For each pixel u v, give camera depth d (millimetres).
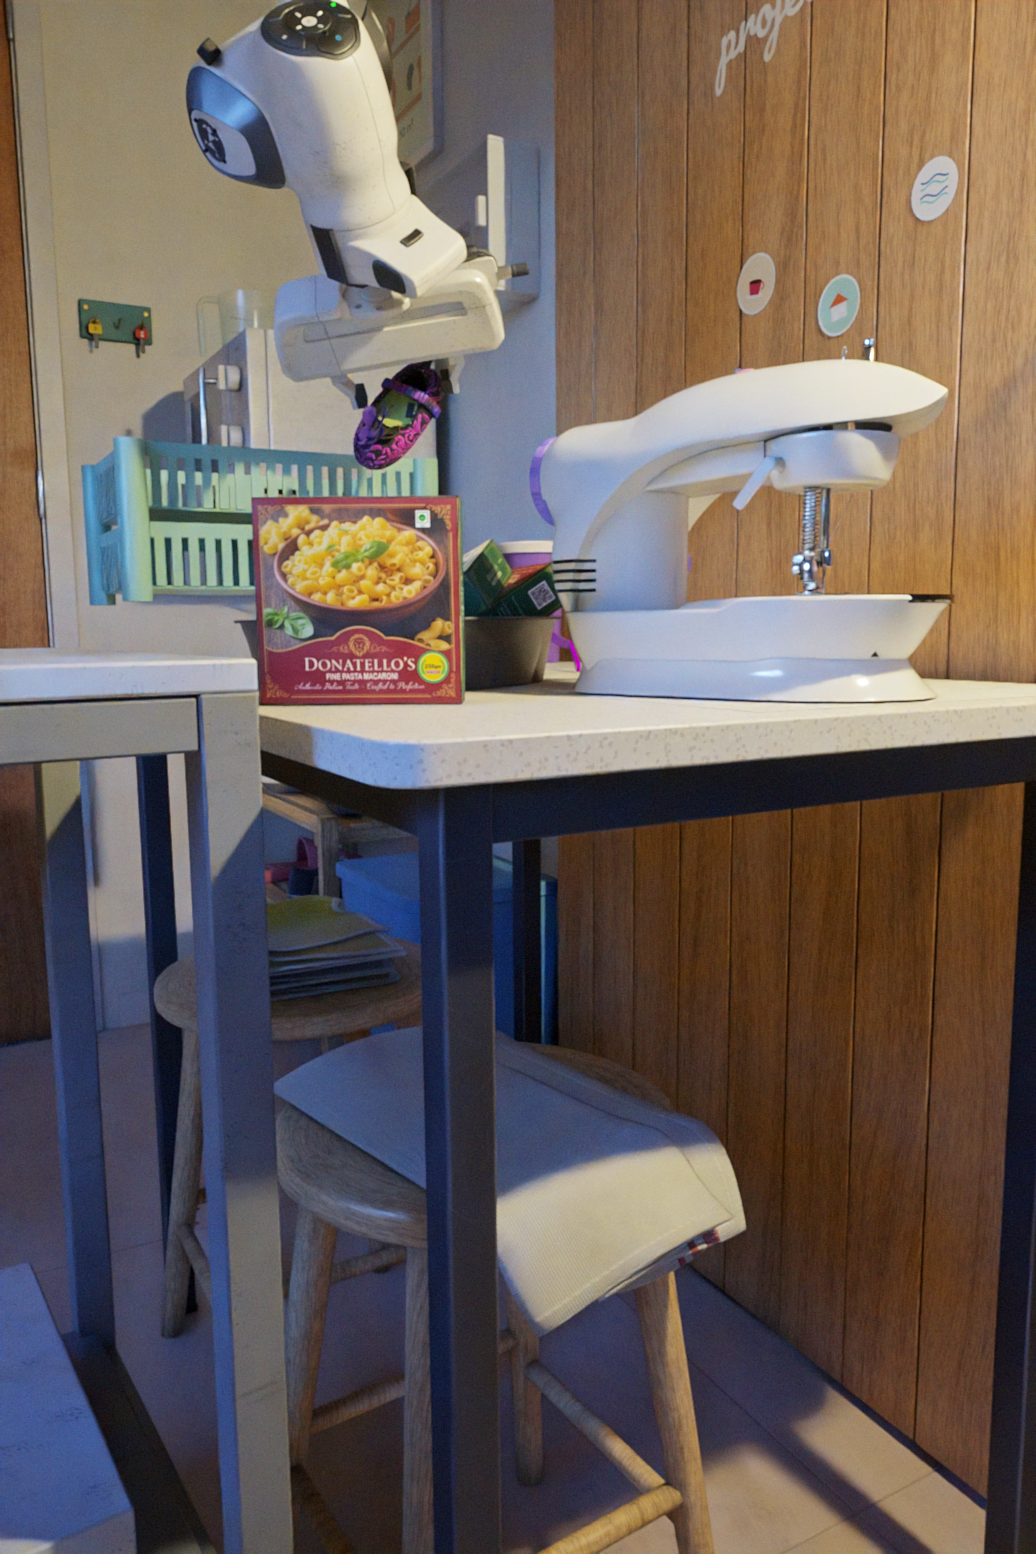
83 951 908
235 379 1796
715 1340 1277
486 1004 578
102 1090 1981
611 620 776
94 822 2223
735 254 1193
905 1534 1003
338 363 996
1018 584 925
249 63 809
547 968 1682
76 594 2150
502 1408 1169
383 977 1147
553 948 1684
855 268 1051
